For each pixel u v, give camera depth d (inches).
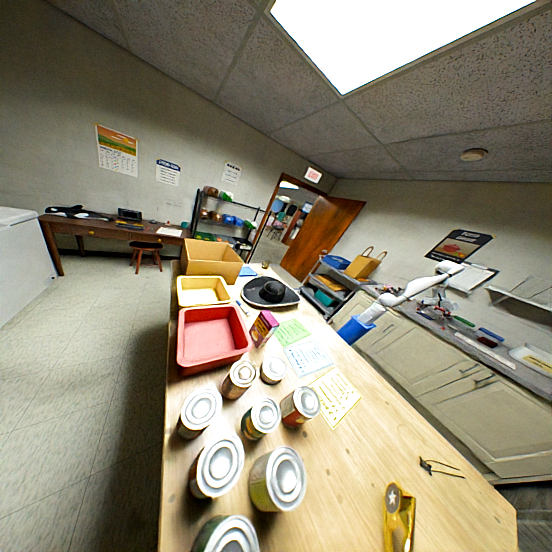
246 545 8.52
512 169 46.52
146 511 24.16
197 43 37.62
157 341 48.58
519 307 49.15
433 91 31.61
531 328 47.25
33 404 30.46
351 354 28.87
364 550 11.30
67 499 23.29
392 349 57.11
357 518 12.48
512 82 26.22
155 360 43.60
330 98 41.55
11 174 53.40
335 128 53.62
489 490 16.50
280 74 38.97
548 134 32.95
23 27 40.05
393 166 67.17
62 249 71.78
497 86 27.42
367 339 64.16
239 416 16.14
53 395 32.26
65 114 50.32
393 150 55.73
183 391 16.69
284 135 70.29
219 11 29.42
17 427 27.62
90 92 49.64
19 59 42.28
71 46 43.96
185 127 63.03
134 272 75.88
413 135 45.45
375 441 17.56
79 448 27.49
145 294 64.93
